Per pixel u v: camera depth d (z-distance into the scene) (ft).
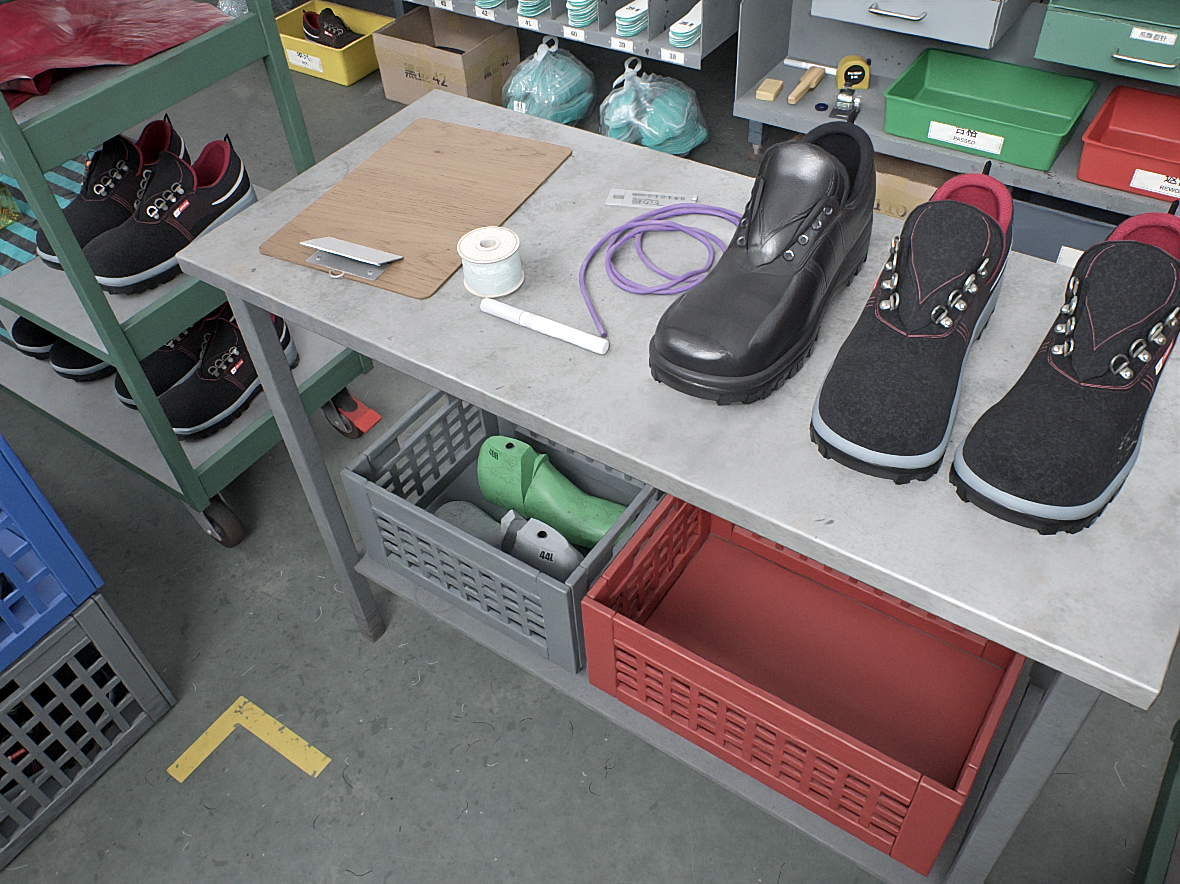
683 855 4.363
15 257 5.097
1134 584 2.272
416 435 4.708
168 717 5.007
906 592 2.347
